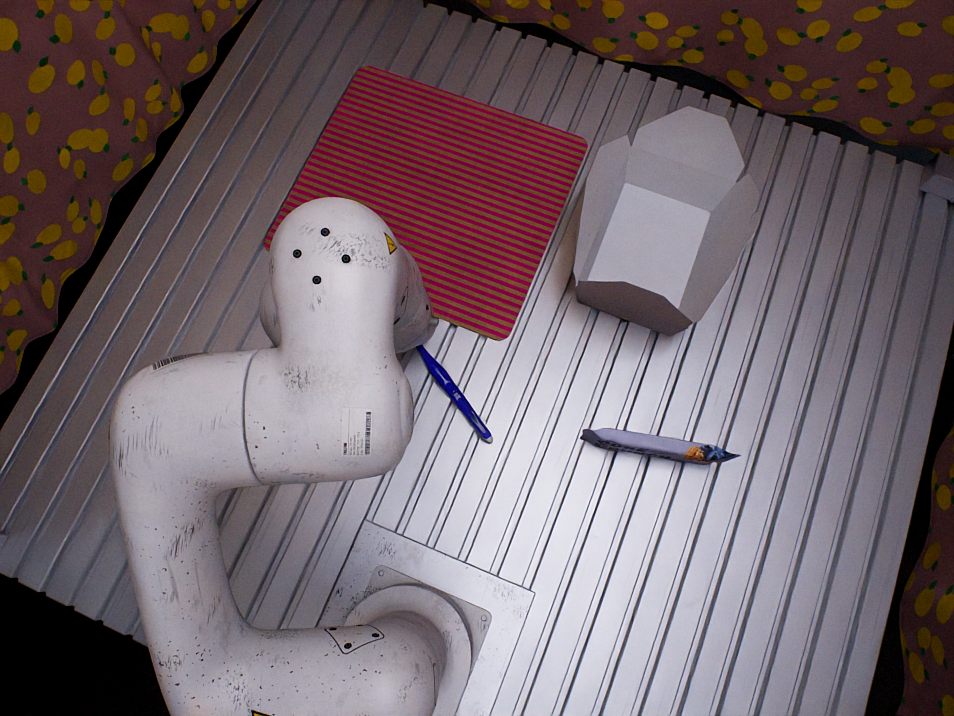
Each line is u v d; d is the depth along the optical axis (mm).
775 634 726
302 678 440
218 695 432
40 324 803
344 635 466
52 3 673
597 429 726
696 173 811
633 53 911
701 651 711
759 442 782
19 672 1406
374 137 894
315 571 741
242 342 825
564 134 891
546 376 800
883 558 735
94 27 731
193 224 865
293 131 907
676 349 807
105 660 1411
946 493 727
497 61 929
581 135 893
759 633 715
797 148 883
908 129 849
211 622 435
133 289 840
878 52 777
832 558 747
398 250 419
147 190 880
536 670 720
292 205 867
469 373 815
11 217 723
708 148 776
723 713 694
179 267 848
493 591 720
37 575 744
